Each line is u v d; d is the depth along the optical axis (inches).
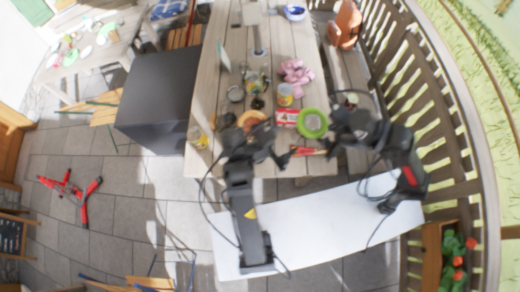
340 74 58.09
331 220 34.31
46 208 66.00
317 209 35.21
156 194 66.72
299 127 23.71
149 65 53.25
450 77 29.95
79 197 65.83
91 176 70.50
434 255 27.59
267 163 38.02
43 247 58.95
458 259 21.67
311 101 41.97
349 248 32.22
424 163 44.02
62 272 55.25
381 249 55.39
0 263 41.45
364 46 73.02
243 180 18.75
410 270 43.42
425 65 39.03
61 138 78.84
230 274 32.07
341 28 55.42
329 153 21.16
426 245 30.70
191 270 57.28
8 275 43.77
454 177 31.36
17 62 63.21
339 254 32.03
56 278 53.87
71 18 72.34
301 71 43.08
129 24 58.30
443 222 28.17
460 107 28.13
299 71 41.86
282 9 53.57
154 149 64.61
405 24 42.64
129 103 49.03
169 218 63.62
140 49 89.51
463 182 27.98
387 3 49.49
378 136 16.57
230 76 45.48
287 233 34.13
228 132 20.56
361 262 54.70
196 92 44.61
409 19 40.32
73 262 57.33
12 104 64.24
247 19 37.11
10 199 60.33
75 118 82.14
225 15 54.02
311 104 41.73
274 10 53.54
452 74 30.07
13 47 57.58
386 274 52.09
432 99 38.24
